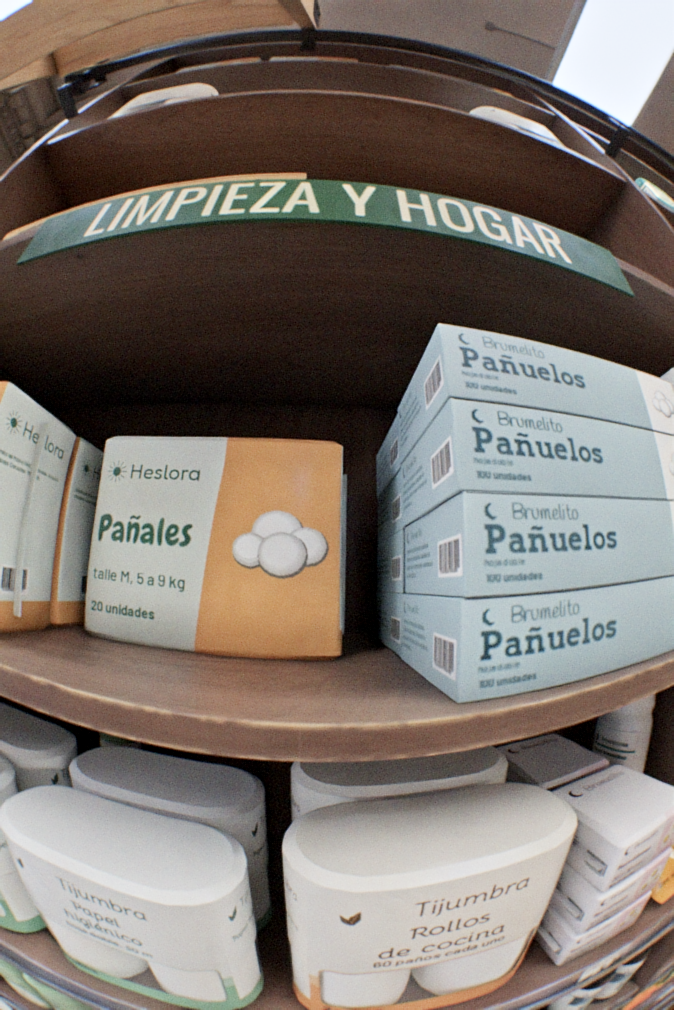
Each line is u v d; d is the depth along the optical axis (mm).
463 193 450
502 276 273
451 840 150
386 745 125
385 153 394
